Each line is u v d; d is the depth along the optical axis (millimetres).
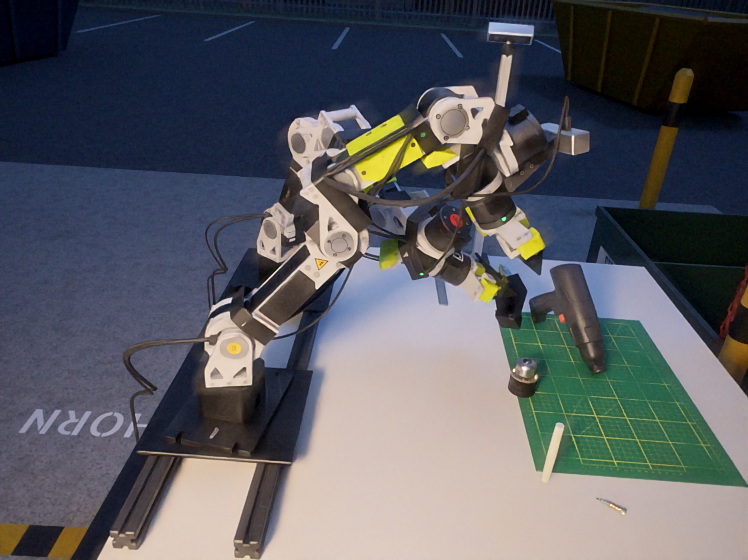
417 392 984
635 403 988
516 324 958
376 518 754
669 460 874
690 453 890
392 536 731
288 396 898
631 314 1259
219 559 689
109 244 3315
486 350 1106
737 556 736
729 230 2904
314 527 736
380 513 761
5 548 1614
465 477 824
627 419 950
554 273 1087
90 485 1821
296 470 817
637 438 912
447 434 899
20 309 2673
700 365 1104
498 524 757
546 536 745
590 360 1036
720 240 2929
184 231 3531
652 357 1113
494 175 739
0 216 3565
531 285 1350
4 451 1922
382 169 699
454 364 1060
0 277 2917
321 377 1004
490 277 948
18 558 1591
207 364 785
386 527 743
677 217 2876
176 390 895
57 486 1810
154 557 687
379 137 701
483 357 1085
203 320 2682
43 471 1859
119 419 2083
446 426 914
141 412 2123
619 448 890
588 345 1038
